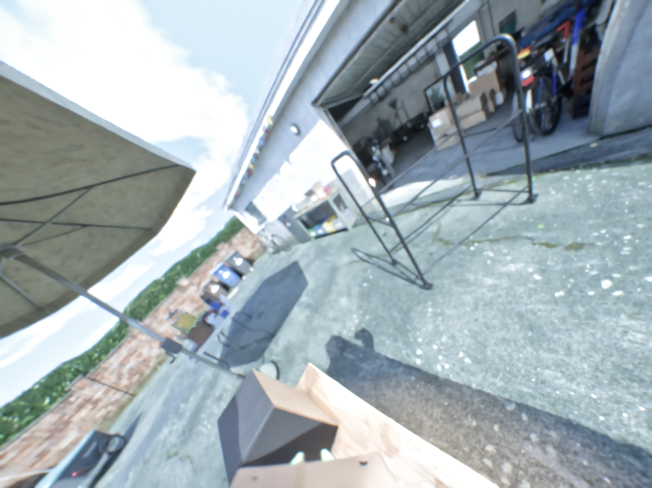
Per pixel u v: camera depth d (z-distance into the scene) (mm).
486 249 1205
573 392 525
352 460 114
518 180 1448
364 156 4761
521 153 1667
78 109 471
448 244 1479
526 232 1083
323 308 1950
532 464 477
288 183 3645
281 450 296
